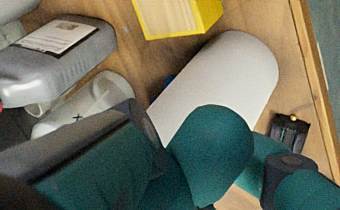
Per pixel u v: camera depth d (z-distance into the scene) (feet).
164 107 1.197
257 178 0.392
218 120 0.303
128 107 0.242
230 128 0.299
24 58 1.625
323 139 1.688
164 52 1.843
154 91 2.031
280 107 1.693
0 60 1.640
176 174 0.287
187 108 1.178
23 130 2.245
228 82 1.309
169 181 0.275
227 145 0.296
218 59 1.401
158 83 1.982
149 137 0.248
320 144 1.700
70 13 2.008
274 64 1.548
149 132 0.258
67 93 2.283
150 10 1.485
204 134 0.301
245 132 0.306
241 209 2.235
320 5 1.996
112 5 1.836
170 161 0.281
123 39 1.927
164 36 1.526
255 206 2.158
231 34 1.563
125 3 1.790
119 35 1.925
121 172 0.165
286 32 1.481
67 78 1.664
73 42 1.727
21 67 1.580
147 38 1.575
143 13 1.510
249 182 0.402
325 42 2.035
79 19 1.922
